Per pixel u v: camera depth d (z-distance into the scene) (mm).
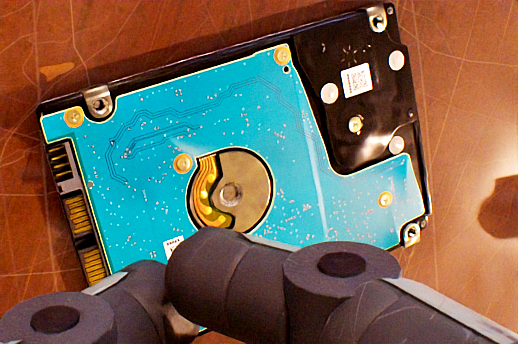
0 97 145
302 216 166
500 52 191
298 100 162
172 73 152
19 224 149
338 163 168
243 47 156
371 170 172
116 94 148
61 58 148
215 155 157
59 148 146
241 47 156
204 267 94
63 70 149
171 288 98
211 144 156
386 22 172
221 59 156
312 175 166
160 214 154
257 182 161
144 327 101
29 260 151
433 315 70
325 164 167
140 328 100
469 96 189
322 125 167
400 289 77
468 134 190
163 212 154
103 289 106
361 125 169
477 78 189
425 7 180
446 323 68
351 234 172
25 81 146
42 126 142
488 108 192
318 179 167
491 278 201
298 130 163
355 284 80
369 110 169
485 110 192
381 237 176
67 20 148
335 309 78
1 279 149
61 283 154
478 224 196
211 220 159
